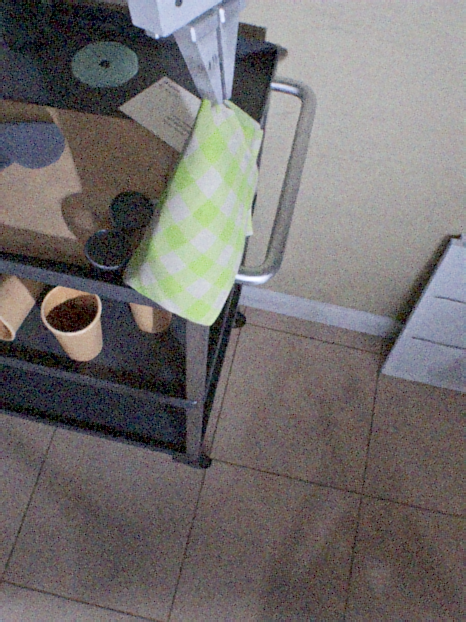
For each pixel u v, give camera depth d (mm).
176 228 622
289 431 1576
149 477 1503
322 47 967
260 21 951
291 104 1083
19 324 1060
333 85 1027
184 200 596
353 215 1308
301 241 1430
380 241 1364
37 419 1348
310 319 1711
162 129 868
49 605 1365
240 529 1464
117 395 1411
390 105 1036
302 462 1543
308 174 1229
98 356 1085
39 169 827
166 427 1386
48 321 992
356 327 1693
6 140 828
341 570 1437
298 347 1679
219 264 670
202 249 640
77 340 987
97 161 839
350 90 1028
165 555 1428
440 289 1373
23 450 1512
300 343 1684
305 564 1438
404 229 1310
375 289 1535
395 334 1679
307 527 1475
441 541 1479
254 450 1549
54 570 1397
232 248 676
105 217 800
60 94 893
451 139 1070
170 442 1372
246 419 1582
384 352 1688
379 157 1146
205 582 1407
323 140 1140
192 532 1454
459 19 873
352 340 1698
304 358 1666
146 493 1486
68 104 886
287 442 1563
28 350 1081
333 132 1118
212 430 1564
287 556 1443
